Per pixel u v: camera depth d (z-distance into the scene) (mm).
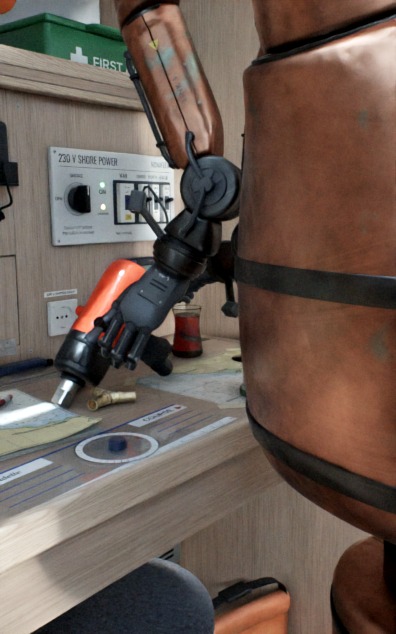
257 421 551
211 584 1421
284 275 467
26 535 538
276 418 509
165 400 911
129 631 925
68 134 1132
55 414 835
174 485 672
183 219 713
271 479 860
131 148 1243
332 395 447
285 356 482
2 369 1034
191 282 1010
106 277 907
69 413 838
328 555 1215
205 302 1367
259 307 508
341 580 606
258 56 879
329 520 1204
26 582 576
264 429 534
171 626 936
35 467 679
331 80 421
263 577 1256
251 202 516
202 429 786
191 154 696
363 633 551
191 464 688
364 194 410
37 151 1088
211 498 765
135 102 1201
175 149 715
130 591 1012
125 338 732
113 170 1201
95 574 637
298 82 436
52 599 600
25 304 1097
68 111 1128
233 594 1183
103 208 1189
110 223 1207
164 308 730
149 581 1039
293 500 1252
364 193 410
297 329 465
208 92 717
